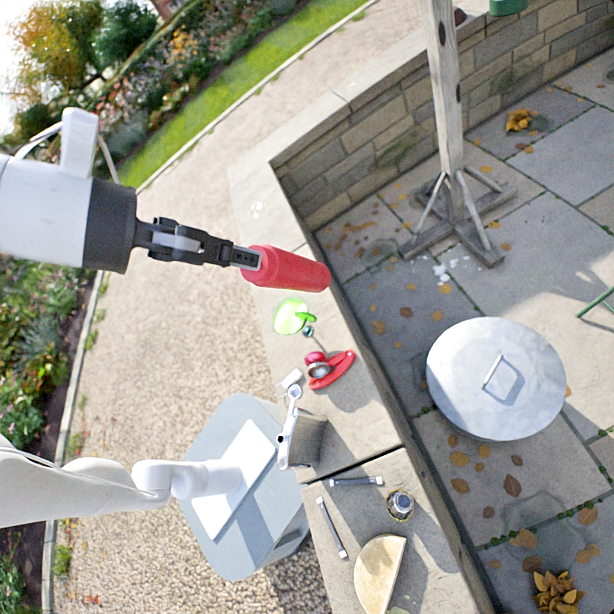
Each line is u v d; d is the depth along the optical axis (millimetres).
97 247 191
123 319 2339
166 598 1044
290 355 733
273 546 699
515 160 1260
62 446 1920
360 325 1296
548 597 593
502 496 782
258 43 4767
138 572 1166
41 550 1570
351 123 1298
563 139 1176
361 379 609
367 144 1400
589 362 811
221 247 241
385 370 1145
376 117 1299
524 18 1079
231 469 786
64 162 173
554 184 1114
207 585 994
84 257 193
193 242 207
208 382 1484
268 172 1245
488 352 713
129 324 2240
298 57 3206
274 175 1211
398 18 2421
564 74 1324
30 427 2128
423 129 1415
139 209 3539
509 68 1257
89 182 185
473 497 818
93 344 2416
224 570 712
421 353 1102
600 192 1000
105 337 2372
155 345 1903
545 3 1026
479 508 797
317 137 1277
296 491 721
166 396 1607
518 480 780
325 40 3073
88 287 3126
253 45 4810
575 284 923
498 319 746
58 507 311
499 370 682
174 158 3703
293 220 989
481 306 1062
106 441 1715
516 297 1010
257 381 1324
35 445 2136
